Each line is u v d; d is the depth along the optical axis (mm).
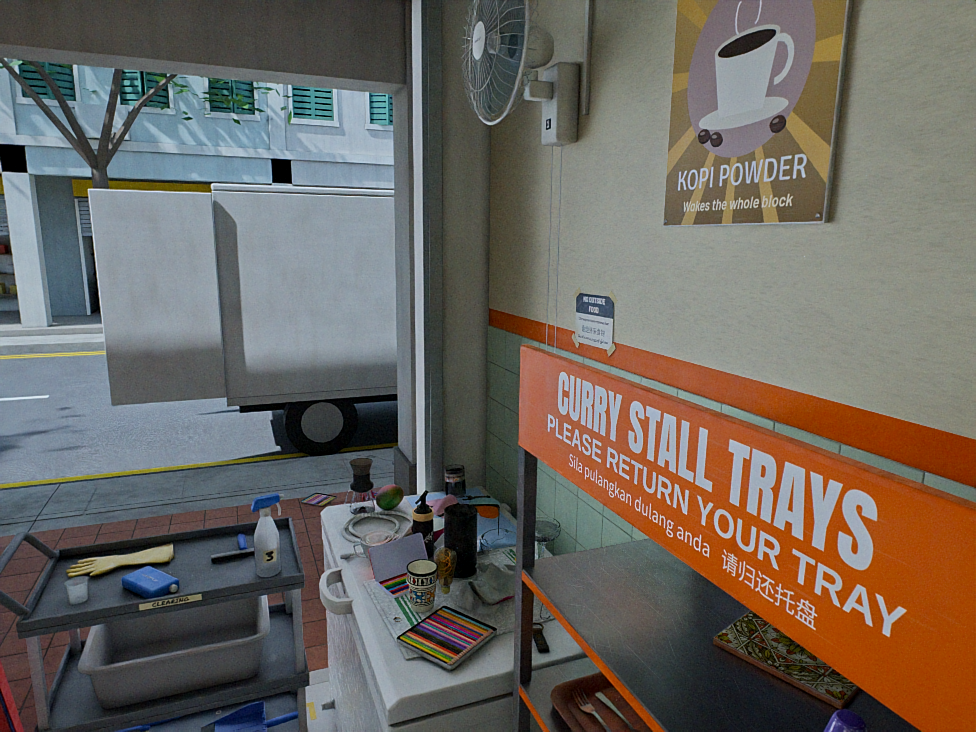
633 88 1643
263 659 2144
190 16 3577
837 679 954
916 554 525
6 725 2045
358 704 1846
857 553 576
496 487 2695
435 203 2409
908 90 989
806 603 632
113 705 1908
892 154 1019
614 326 1793
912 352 1009
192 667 1963
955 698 503
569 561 1323
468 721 1498
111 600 1867
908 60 986
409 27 3973
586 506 1994
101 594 1897
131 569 2042
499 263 2528
